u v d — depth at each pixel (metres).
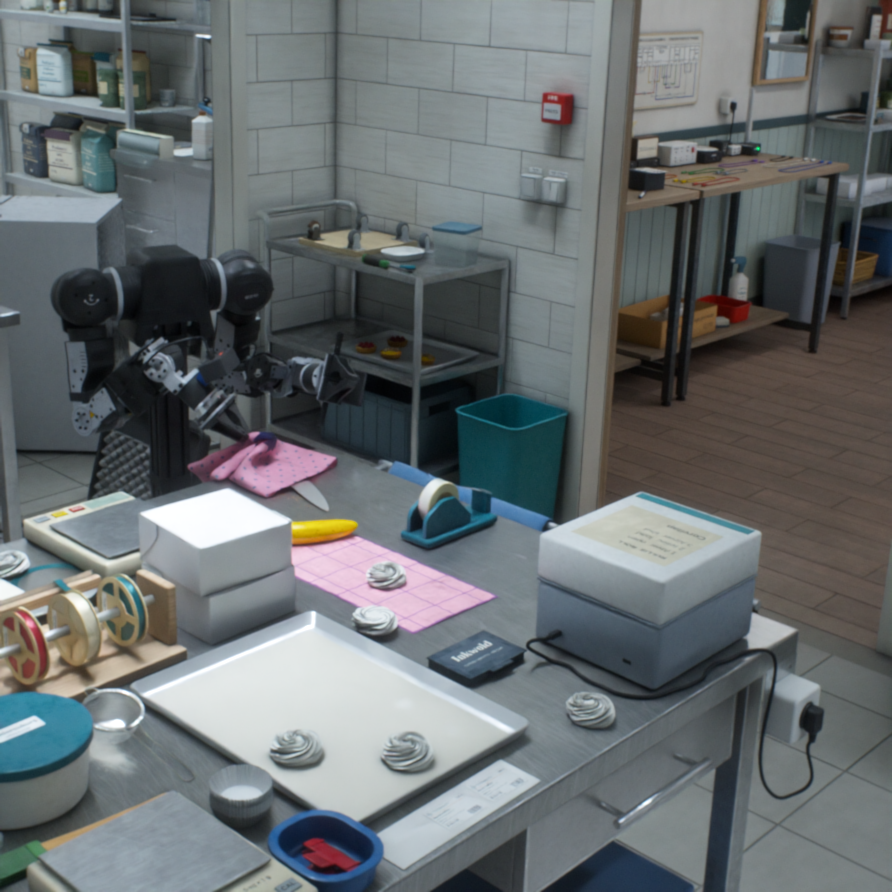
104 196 6.718
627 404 5.811
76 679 1.716
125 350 5.343
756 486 4.953
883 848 2.959
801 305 7.011
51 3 6.794
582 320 4.259
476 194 4.459
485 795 1.531
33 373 4.950
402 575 2.026
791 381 6.197
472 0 4.301
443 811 1.500
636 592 1.737
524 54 4.205
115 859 1.341
